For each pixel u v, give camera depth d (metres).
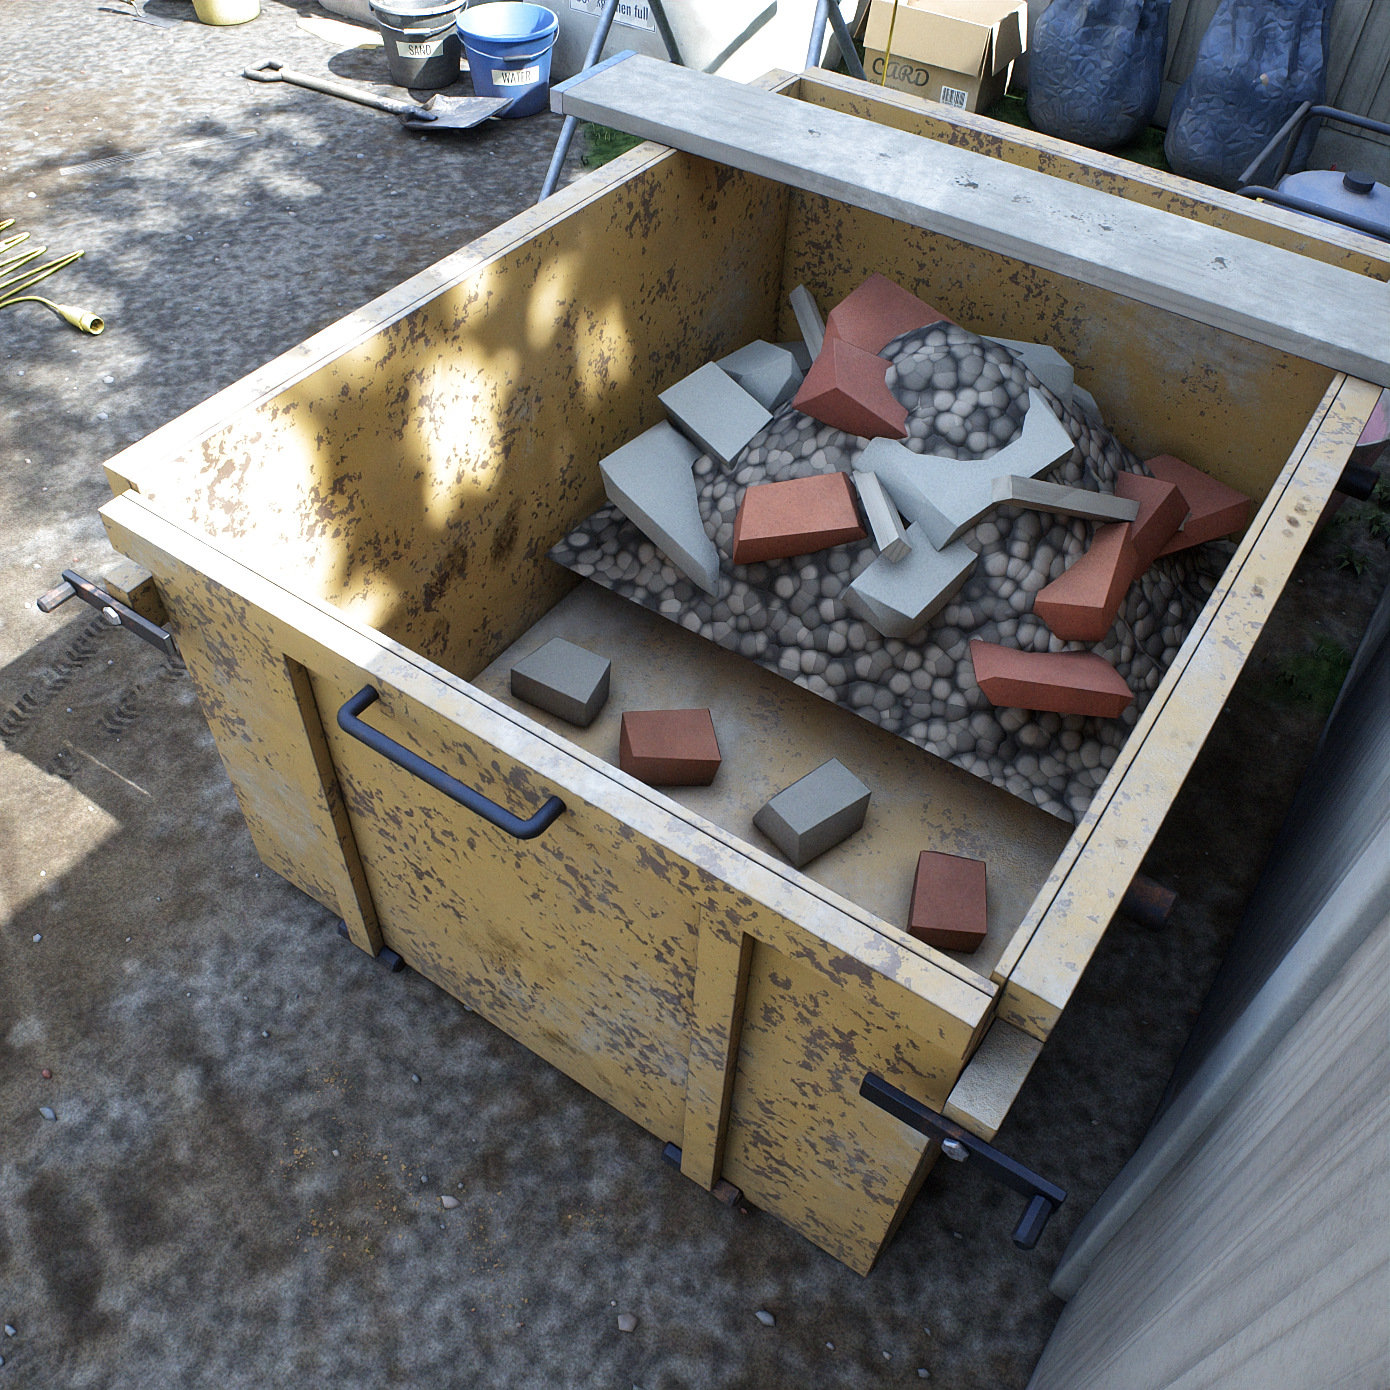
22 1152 1.683
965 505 1.850
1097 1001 1.895
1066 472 1.938
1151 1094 1.795
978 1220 1.667
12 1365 1.500
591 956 1.433
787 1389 1.519
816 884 1.084
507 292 1.820
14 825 2.050
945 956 1.039
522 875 1.405
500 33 3.969
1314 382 2.045
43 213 3.463
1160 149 3.961
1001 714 1.917
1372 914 0.913
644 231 2.048
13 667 2.289
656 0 3.126
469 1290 1.587
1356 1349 0.524
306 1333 1.543
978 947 1.897
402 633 1.987
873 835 2.032
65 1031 1.807
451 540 1.986
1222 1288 0.805
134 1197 1.649
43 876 1.986
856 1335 1.564
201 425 1.484
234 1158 1.691
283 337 3.054
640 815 1.128
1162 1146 1.264
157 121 3.884
